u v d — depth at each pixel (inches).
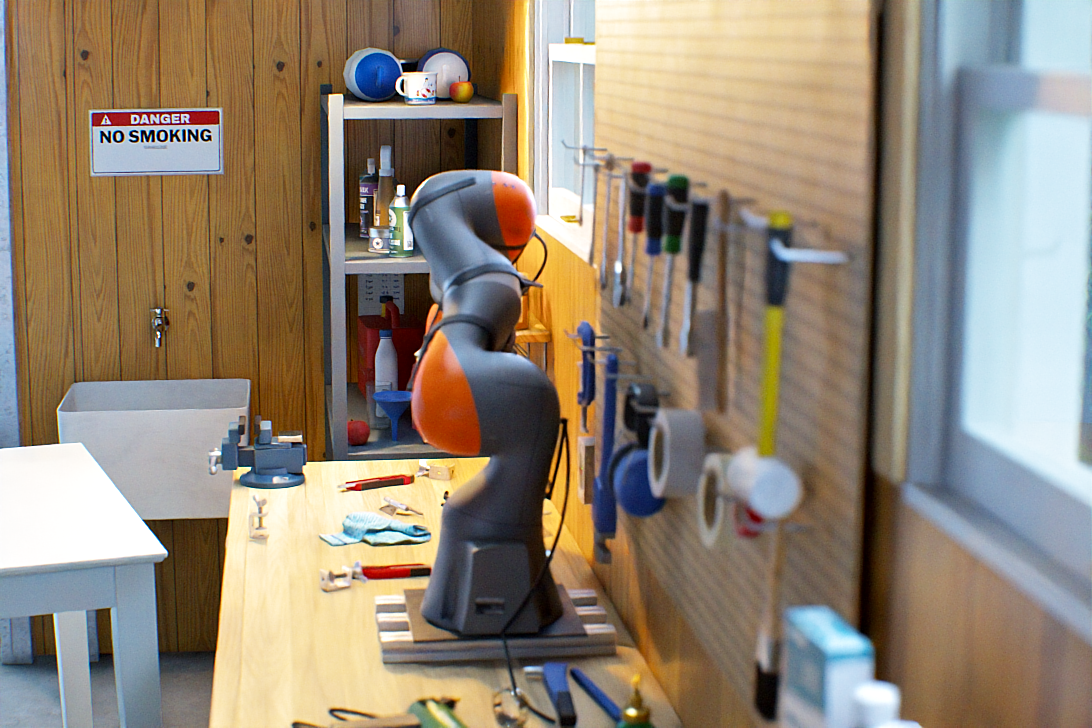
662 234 99.69
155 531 223.31
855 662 62.76
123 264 217.36
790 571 80.55
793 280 79.23
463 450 119.47
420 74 178.90
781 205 80.85
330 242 177.26
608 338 124.70
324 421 224.01
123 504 158.13
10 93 212.07
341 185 176.46
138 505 203.06
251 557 142.08
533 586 117.85
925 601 66.26
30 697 209.05
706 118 94.71
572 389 147.67
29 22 211.01
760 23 83.51
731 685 91.72
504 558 117.51
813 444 76.70
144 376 219.96
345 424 180.44
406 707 110.47
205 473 203.40
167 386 218.72
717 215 85.05
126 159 215.02
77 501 158.93
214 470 160.00
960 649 62.73
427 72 182.09
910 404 67.47
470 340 120.71
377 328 204.41
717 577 94.41
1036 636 56.12
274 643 121.94
